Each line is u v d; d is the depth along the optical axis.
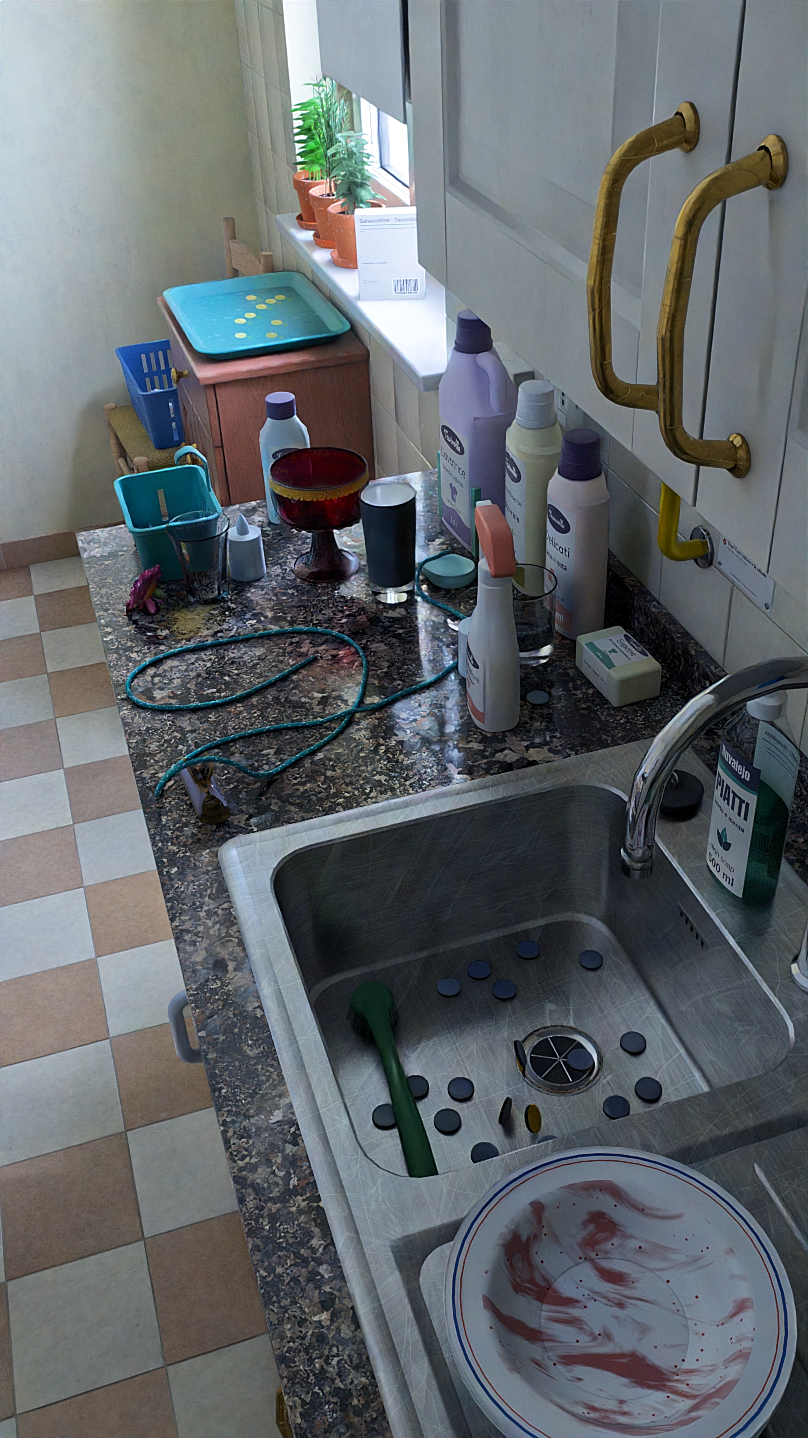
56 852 2.604
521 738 1.363
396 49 1.158
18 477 3.439
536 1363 0.810
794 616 1.209
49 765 2.838
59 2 2.865
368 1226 0.909
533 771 1.311
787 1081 0.994
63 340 3.276
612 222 0.585
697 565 1.366
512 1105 1.193
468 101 0.826
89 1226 1.923
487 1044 1.251
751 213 0.544
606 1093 1.199
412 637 1.532
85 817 2.690
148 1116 2.078
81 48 2.928
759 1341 0.786
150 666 1.504
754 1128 0.962
